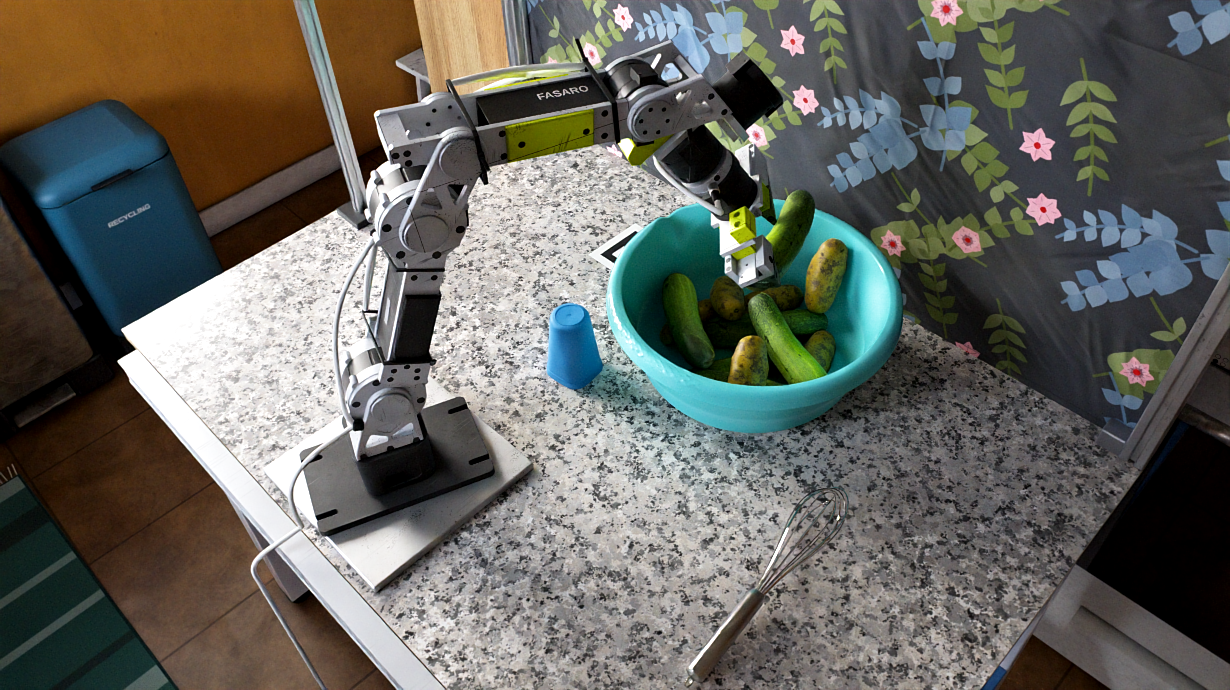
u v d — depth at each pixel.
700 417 1.140
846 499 1.106
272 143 2.653
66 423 2.198
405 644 1.004
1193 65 0.863
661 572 1.048
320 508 1.094
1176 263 0.979
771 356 1.181
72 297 2.441
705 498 1.113
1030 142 1.026
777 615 1.008
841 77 1.163
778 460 1.148
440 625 1.013
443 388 1.228
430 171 0.838
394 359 0.977
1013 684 1.703
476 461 1.142
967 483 1.116
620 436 1.180
